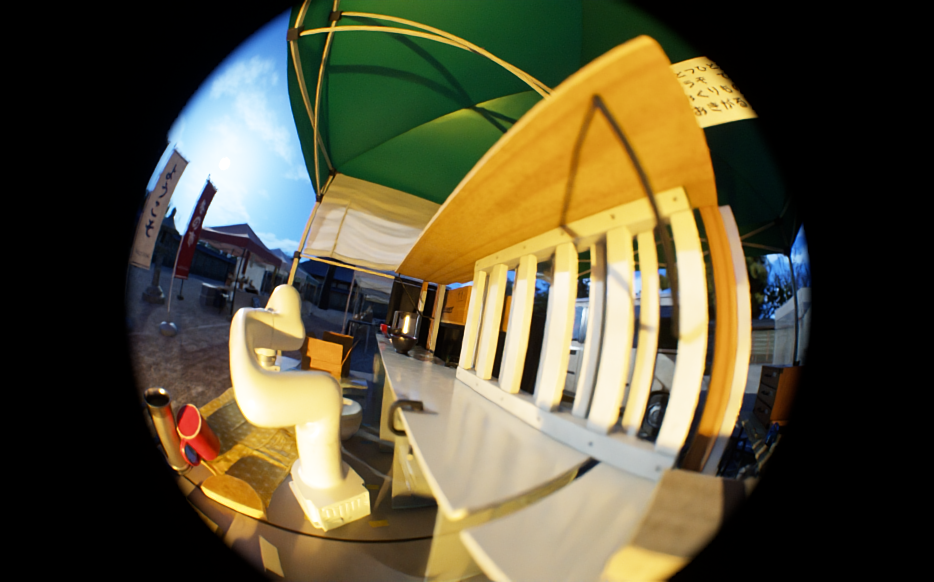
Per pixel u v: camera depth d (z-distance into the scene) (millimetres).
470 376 424
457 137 996
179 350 603
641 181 90
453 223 344
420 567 118
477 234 373
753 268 3988
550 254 328
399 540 171
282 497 146
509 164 186
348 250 1160
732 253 88
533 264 344
